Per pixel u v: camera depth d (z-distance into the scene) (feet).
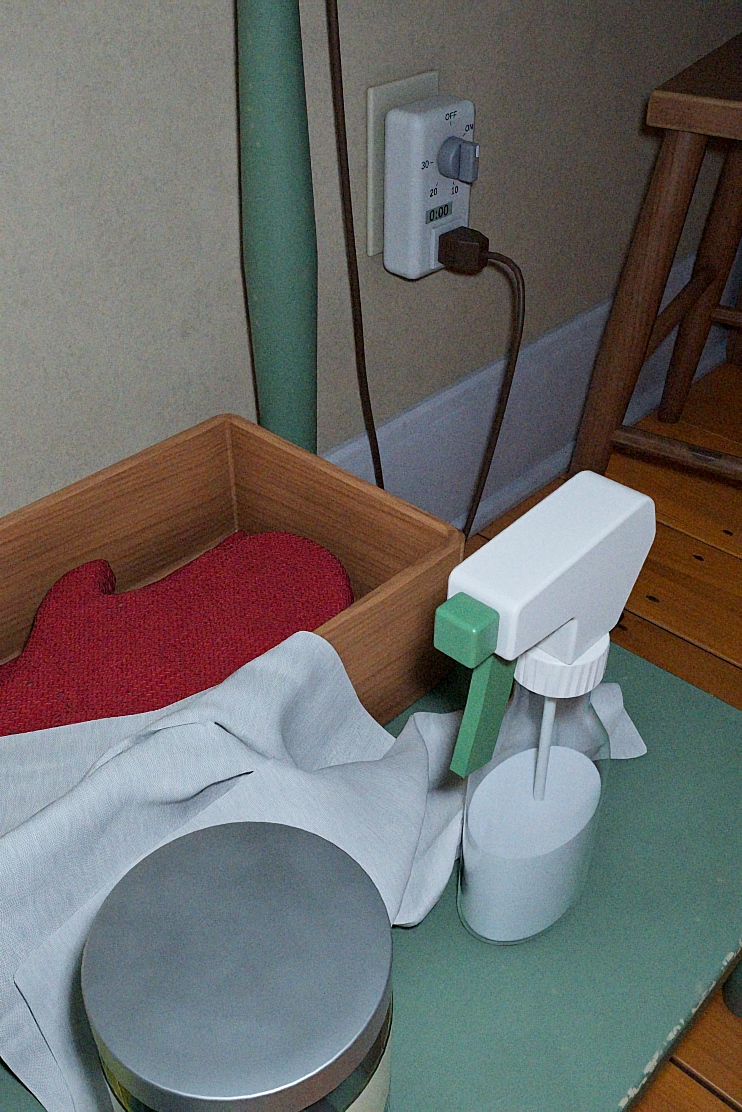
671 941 1.437
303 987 0.923
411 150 2.262
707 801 1.629
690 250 3.748
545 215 2.972
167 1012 0.904
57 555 1.806
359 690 1.622
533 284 3.076
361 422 2.740
